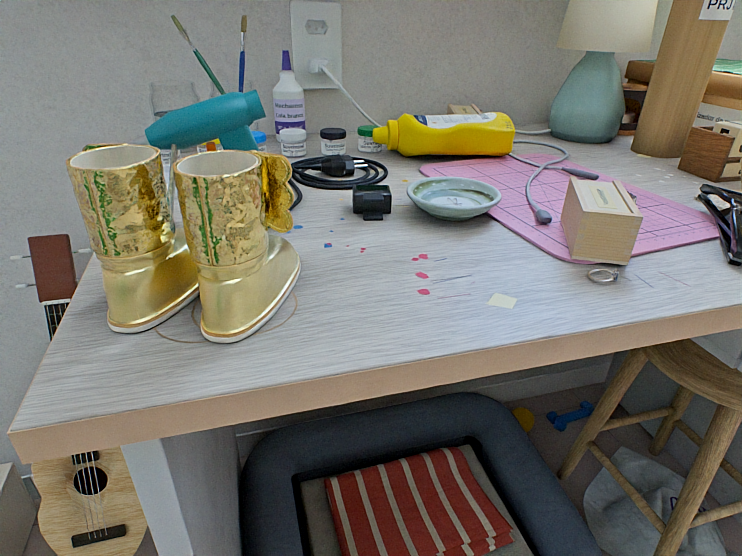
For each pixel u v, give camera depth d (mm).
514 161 662
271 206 313
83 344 298
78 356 288
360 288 364
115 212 276
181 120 389
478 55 823
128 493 812
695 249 436
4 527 863
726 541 967
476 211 459
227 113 393
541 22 825
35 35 645
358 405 1155
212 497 540
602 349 336
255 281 303
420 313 336
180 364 284
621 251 393
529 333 318
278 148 709
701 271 399
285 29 723
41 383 267
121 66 688
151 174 283
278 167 297
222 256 279
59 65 668
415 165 648
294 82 706
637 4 667
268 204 313
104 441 257
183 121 389
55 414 248
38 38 647
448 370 303
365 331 316
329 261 401
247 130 407
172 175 403
